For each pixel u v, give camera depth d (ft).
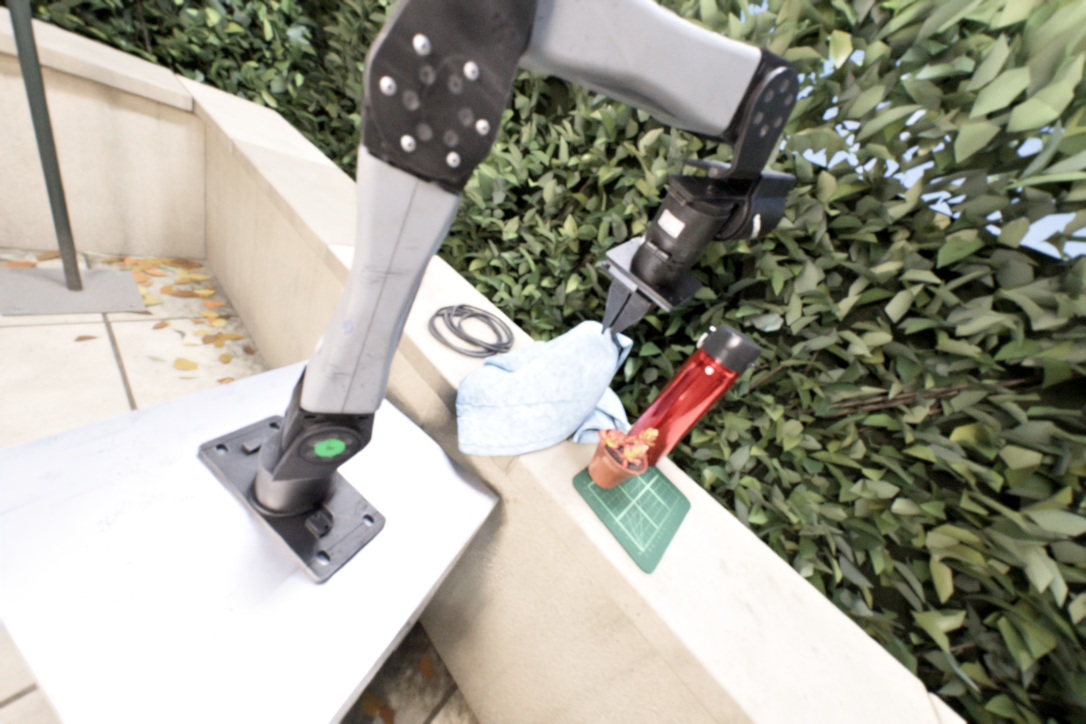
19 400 2.146
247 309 3.347
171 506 0.925
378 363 0.804
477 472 1.648
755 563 1.480
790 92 0.801
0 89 2.488
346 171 5.308
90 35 3.556
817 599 1.478
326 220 2.278
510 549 1.585
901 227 1.788
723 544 1.483
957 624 1.870
